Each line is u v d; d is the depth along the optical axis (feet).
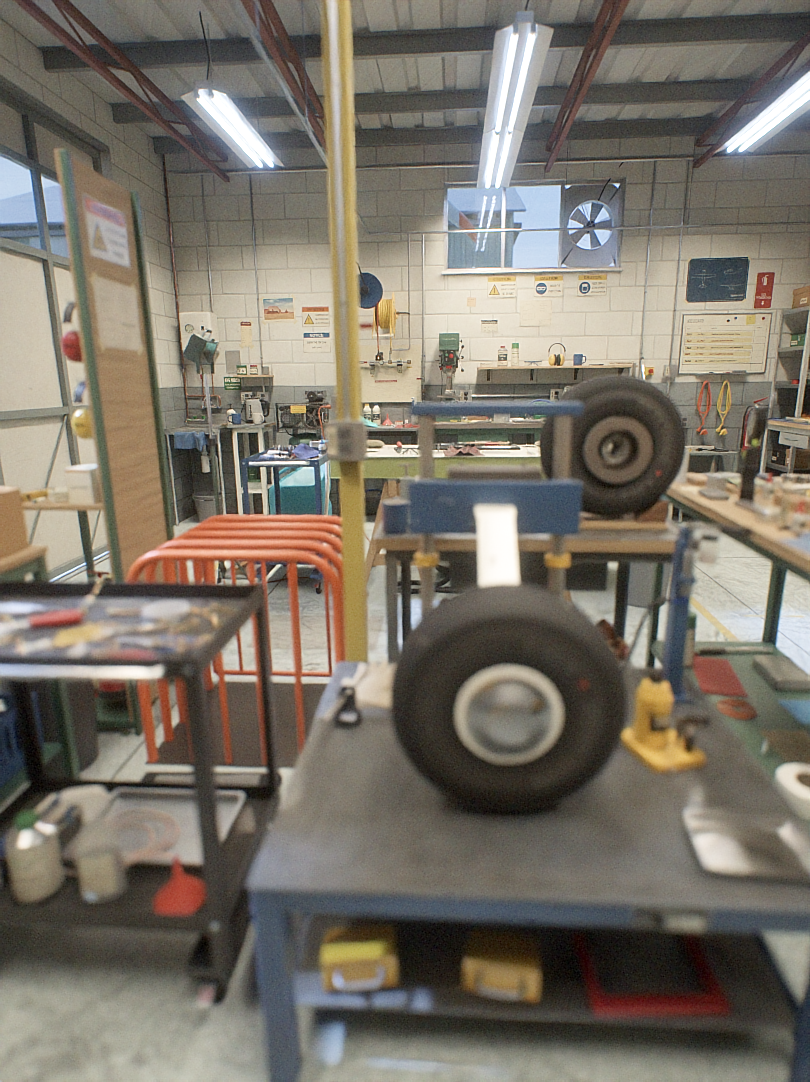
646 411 6.072
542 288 17.829
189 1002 4.324
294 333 18.565
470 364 18.469
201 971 4.106
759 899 3.299
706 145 16.094
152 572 6.922
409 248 17.572
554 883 3.416
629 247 17.442
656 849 3.654
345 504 5.837
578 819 3.907
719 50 12.736
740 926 3.306
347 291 5.381
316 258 18.025
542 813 3.964
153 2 10.927
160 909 4.162
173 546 6.817
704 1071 3.864
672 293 17.659
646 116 16.126
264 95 14.550
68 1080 3.849
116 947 4.750
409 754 3.852
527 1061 3.930
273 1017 3.658
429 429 5.144
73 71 12.638
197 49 12.294
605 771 4.379
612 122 16.268
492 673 3.665
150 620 4.353
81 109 13.802
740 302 17.603
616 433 6.324
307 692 8.542
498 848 3.674
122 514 7.249
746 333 17.751
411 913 3.418
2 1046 4.050
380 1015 4.223
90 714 6.916
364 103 14.662
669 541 6.034
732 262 17.365
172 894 4.181
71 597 4.959
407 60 13.159
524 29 9.524
